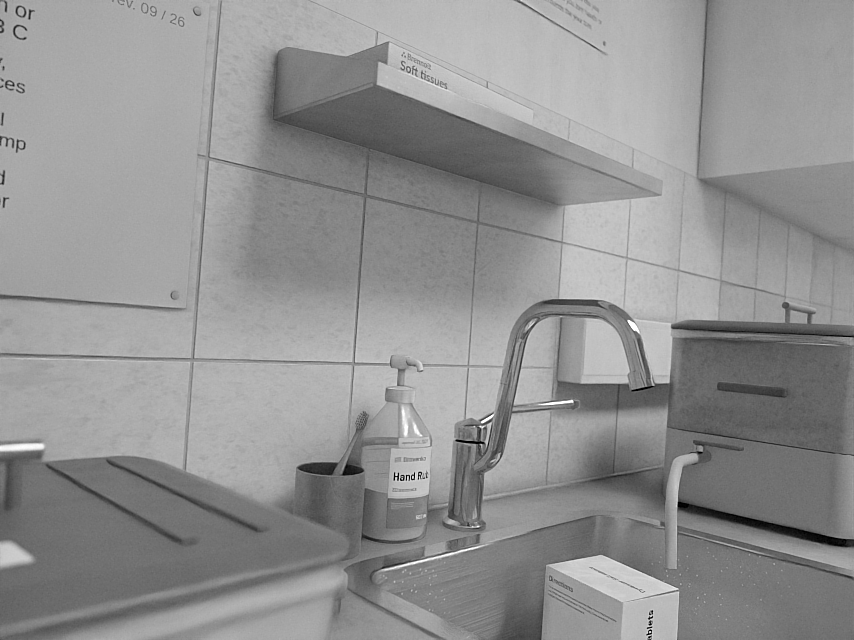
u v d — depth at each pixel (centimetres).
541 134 76.6
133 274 63.0
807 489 87.7
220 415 69.9
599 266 117.2
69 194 59.0
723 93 139.6
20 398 57.2
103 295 61.2
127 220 62.5
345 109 67.5
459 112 67.5
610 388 120.9
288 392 75.4
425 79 67.2
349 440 81.4
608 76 118.6
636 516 93.7
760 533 89.7
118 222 61.9
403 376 78.7
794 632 76.8
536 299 105.4
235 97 69.8
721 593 83.0
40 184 57.4
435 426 91.2
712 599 83.7
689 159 140.4
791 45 130.5
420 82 63.8
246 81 70.6
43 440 58.5
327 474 74.7
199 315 67.9
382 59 64.1
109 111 61.0
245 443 71.9
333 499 67.9
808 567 76.5
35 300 57.7
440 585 72.5
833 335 86.6
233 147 69.8
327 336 78.7
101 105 60.5
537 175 89.3
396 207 85.2
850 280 218.6
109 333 62.0
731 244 154.1
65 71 58.4
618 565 81.0
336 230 79.0
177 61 65.1
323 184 77.7
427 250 89.1
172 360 66.3
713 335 97.6
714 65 141.3
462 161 84.8
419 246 88.1
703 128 142.3
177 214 65.7
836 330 86.2
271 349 73.7
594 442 117.9
